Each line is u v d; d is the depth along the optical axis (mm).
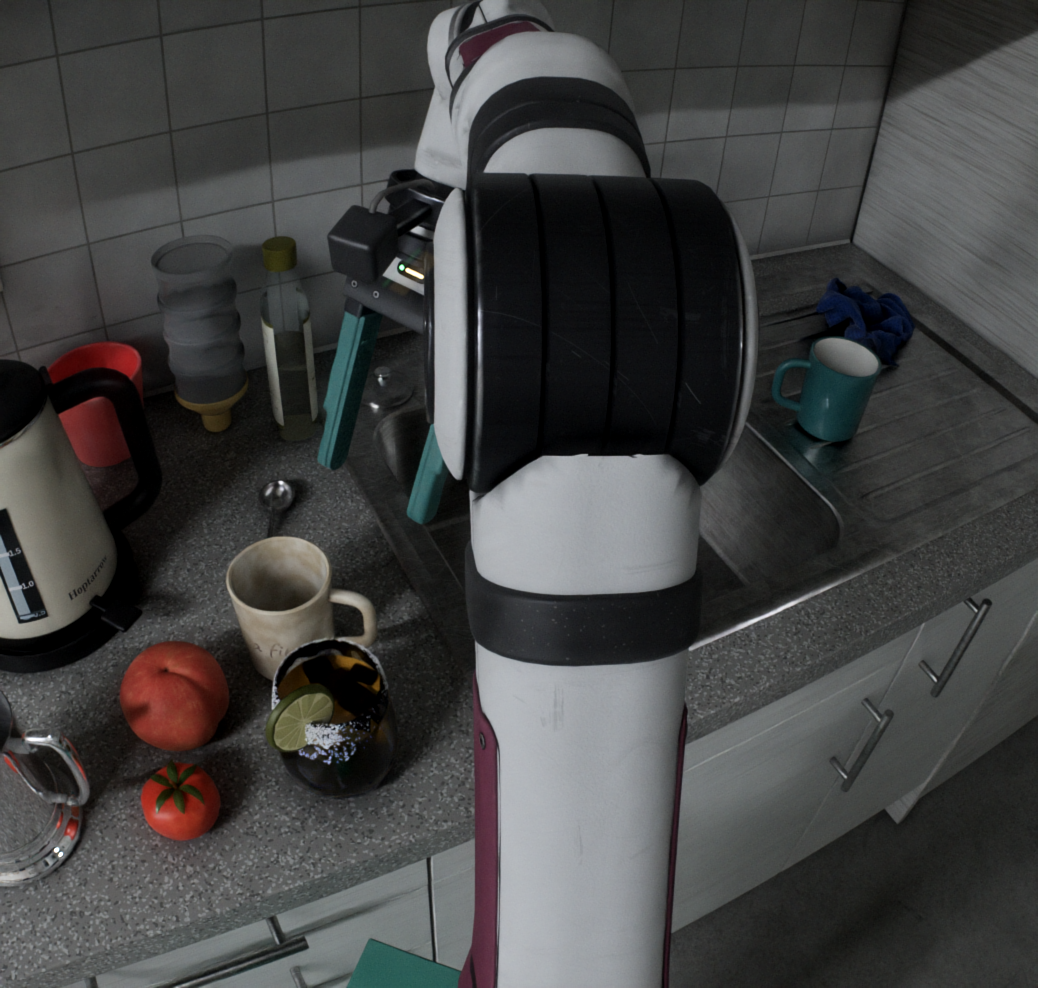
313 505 890
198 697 641
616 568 193
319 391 1020
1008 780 1720
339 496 902
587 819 206
